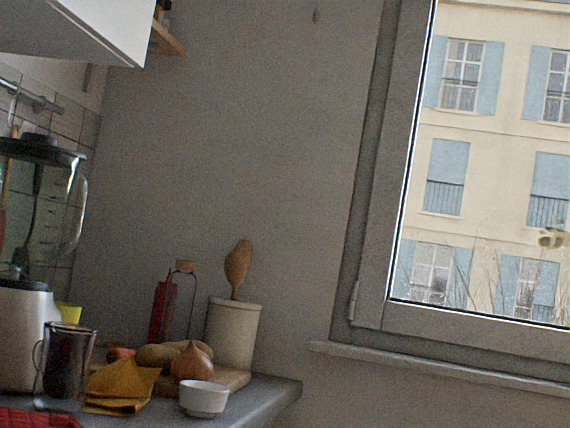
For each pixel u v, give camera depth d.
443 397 1.768
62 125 1.793
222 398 1.214
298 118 1.895
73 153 1.199
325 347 1.738
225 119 1.928
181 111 1.951
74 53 1.352
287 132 1.896
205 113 1.939
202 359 1.339
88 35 1.217
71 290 1.957
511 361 1.774
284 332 1.849
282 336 1.849
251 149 1.909
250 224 1.890
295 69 1.909
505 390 1.746
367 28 1.886
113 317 1.930
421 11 1.870
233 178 1.909
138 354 1.410
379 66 1.898
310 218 1.865
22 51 1.403
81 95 1.879
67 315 1.297
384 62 1.897
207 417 1.215
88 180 1.965
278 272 1.866
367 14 1.890
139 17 1.334
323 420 1.812
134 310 1.922
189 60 1.961
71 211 1.900
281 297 1.859
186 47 1.966
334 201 1.859
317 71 1.898
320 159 1.875
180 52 1.915
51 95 1.724
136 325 1.917
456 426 1.757
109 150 1.976
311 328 1.838
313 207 1.866
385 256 1.828
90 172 1.969
